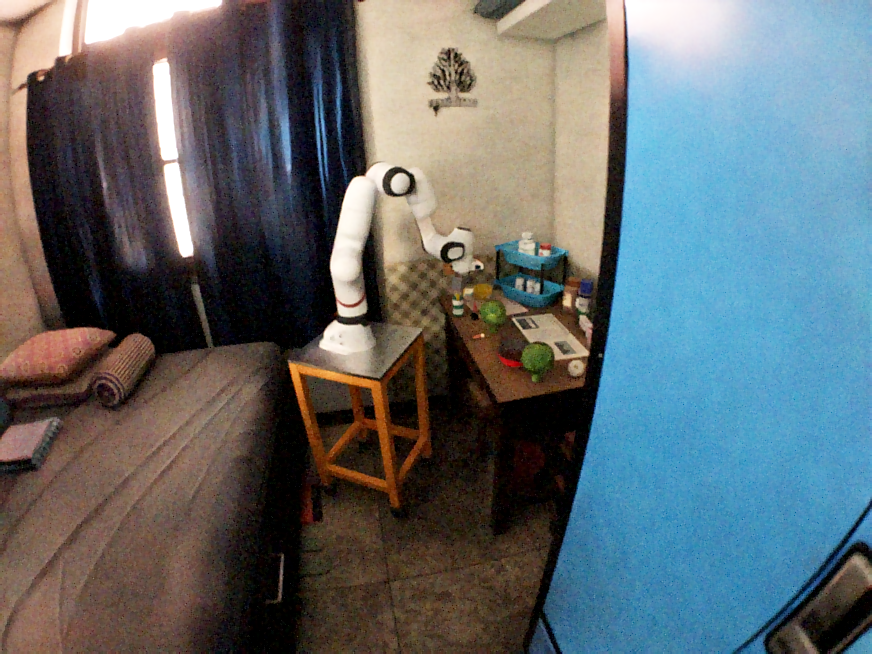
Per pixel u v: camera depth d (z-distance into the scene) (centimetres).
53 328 165.7
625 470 52.7
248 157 152.1
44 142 122.3
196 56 131.3
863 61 12.6
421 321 211.6
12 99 109.3
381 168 130.1
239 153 146.8
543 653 89.9
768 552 26.8
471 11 153.9
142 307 168.5
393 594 131.5
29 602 45.0
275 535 117.4
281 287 184.0
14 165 125.6
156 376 148.1
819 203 21.4
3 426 99.9
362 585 134.9
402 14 149.4
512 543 150.8
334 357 145.9
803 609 20.0
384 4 146.0
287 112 144.7
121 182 145.4
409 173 129.0
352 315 144.4
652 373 45.7
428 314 210.8
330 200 174.3
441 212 191.0
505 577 136.4
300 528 159.5
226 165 156.1
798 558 22.9
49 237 137.2
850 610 15.3
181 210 171.7
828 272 21.6
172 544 76.6
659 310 43.3
